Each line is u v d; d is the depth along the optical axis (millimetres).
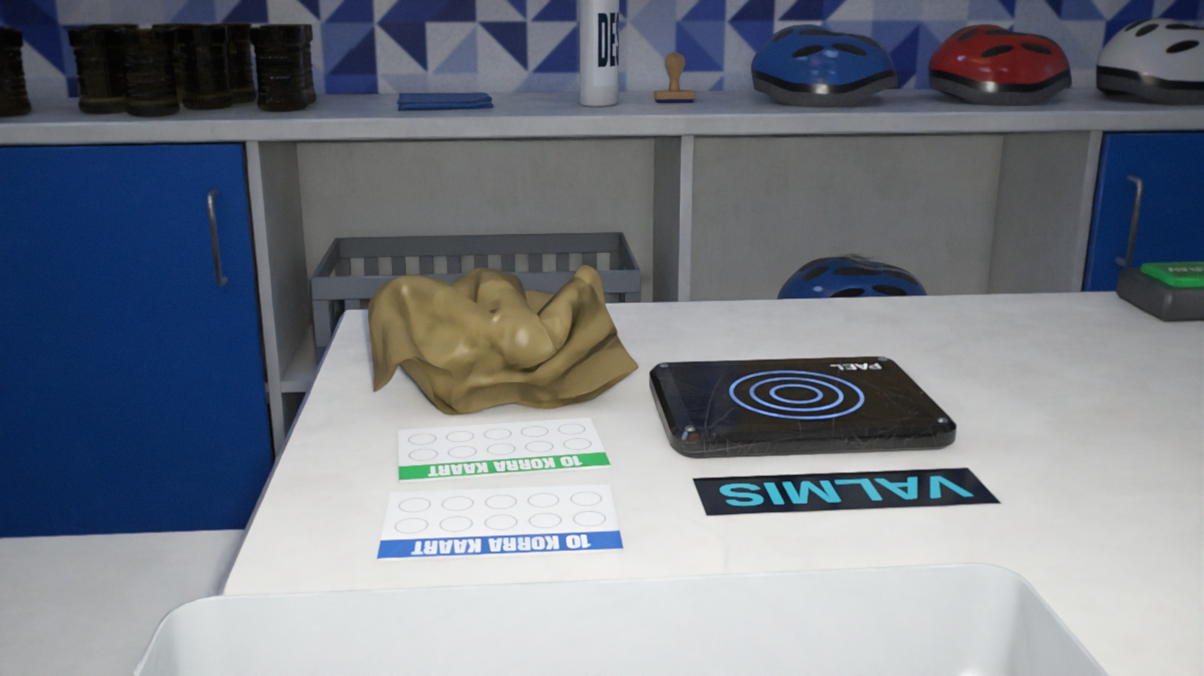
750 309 717
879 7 1961
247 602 315
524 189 1993
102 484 1753
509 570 407
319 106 1756
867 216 2061
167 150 1608
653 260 2039
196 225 1644
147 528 1782
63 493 1752
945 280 2112
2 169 1596
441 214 1994
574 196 2004
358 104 1780
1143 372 605
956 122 1688
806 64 1737
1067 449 509
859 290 1867
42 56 1869
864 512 450
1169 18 2009
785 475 482
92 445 1733
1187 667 350
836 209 2052
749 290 2085
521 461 494
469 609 321
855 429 501
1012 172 2004
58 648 623
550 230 2019
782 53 1756
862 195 2048
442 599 319
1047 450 508
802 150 2013
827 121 1671
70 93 1891
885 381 558
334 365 616
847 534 433
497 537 428
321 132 1615
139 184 1619
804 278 1896
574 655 326
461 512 448
